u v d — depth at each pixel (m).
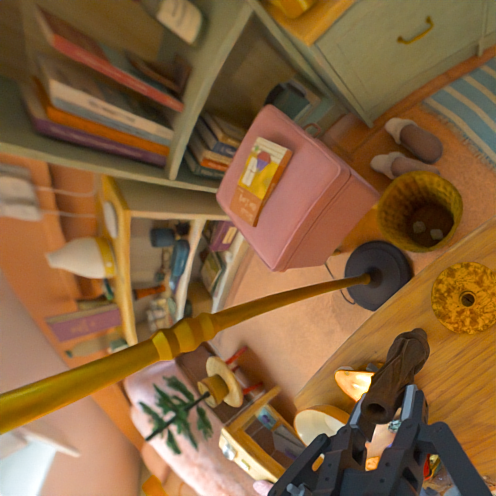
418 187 0.464
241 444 0.686
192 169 0.245
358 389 0.291
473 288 0.238
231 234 0.587
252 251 0.712
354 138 0.496
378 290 0.718
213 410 0.877
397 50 0.212
